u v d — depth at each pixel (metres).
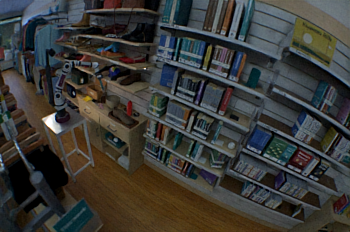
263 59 0.982
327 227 0.935
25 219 0.903
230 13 0.789
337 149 0.713
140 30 1.253
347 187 0.803
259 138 1.037
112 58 1.369
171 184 1.951
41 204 0.943
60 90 1.205
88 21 1.625
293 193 1.026
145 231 1.340
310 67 0.811
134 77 1.475
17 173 0.511
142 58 1.364
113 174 1.876
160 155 1.613
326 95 0.686
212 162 1.353
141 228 1.360
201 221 1.550
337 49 0.631
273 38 0.884
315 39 0.651
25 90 3.045
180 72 1.186
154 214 1.538
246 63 1.058
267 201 1.213
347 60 0.597
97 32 1.464
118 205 1.528
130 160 1.776
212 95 1.083
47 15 2.096
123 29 1.304
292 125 1.031
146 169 2.083
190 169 1.475
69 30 1.985
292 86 0.937
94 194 1.554
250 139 1.106
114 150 1.975
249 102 1.161
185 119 1.277
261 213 1.489
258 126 1.059
